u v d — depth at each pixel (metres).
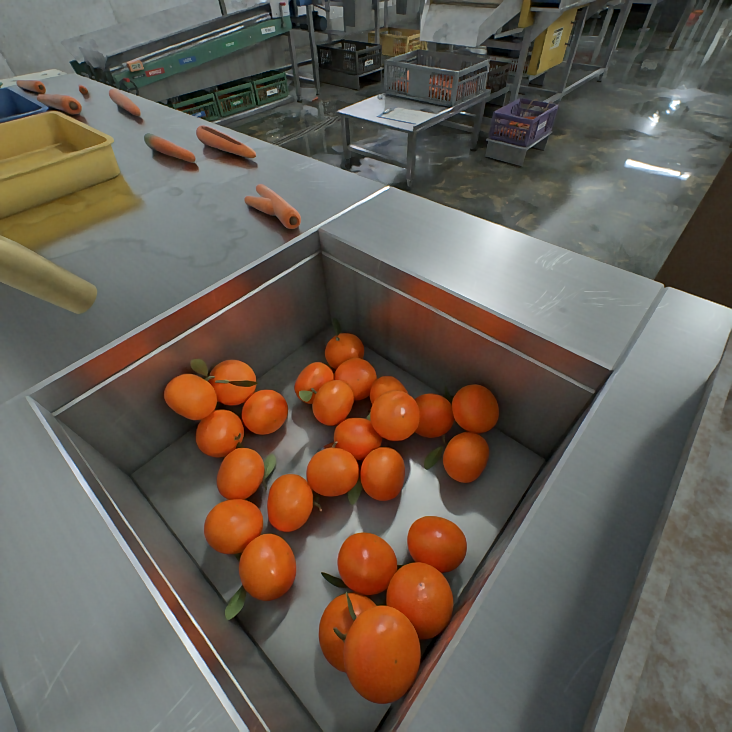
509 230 0.553
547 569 0.266
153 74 2.862
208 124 0.897
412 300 0.525
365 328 0.653
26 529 0.295
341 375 0.572
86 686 0.232
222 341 0.547
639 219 2.206
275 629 0.414
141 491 0.523
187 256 0.536
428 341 0.556
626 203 2.331
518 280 0.476
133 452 0.525
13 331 0.445
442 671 0.231
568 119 3.307
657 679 0.223
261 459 0.500
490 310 0.444
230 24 3.265
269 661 0.397
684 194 2.380
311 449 0.554
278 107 3.790
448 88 2.437
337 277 0.618
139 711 0.224
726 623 0.239
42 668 0.239
